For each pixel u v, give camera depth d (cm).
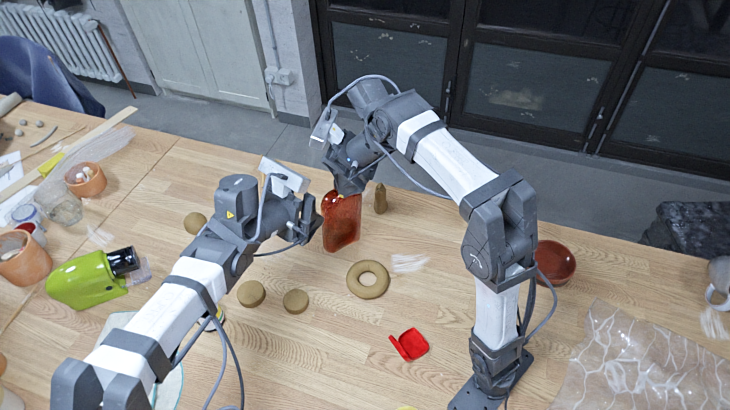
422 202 119.6
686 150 216.0
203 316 61.3
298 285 104.5
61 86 165.1
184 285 57.1
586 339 93.1
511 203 60.9
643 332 94.0
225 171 130.1
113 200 124.3
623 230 208.7
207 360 93.7
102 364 47.5
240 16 223.8
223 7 224.4
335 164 82.1
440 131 66.3
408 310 99.3
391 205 119.3
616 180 229.1
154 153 136.3
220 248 63.5
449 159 63.2
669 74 193.4
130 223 118.7
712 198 219.1
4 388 84.7
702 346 91.5
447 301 100.4
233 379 90.9
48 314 102.1
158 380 53.0
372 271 104.1
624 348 92.0
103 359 48.0
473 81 228.0
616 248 107.8
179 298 55.8
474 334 77.2
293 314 99.8
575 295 100.2
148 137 141.3
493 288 64.3
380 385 89.0
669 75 193.7
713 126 203.2
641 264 104.7
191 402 88.3
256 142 258.8
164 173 130.5
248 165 131.3
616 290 100.6
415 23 213.9
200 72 262.4
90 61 275.4
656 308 97.4
